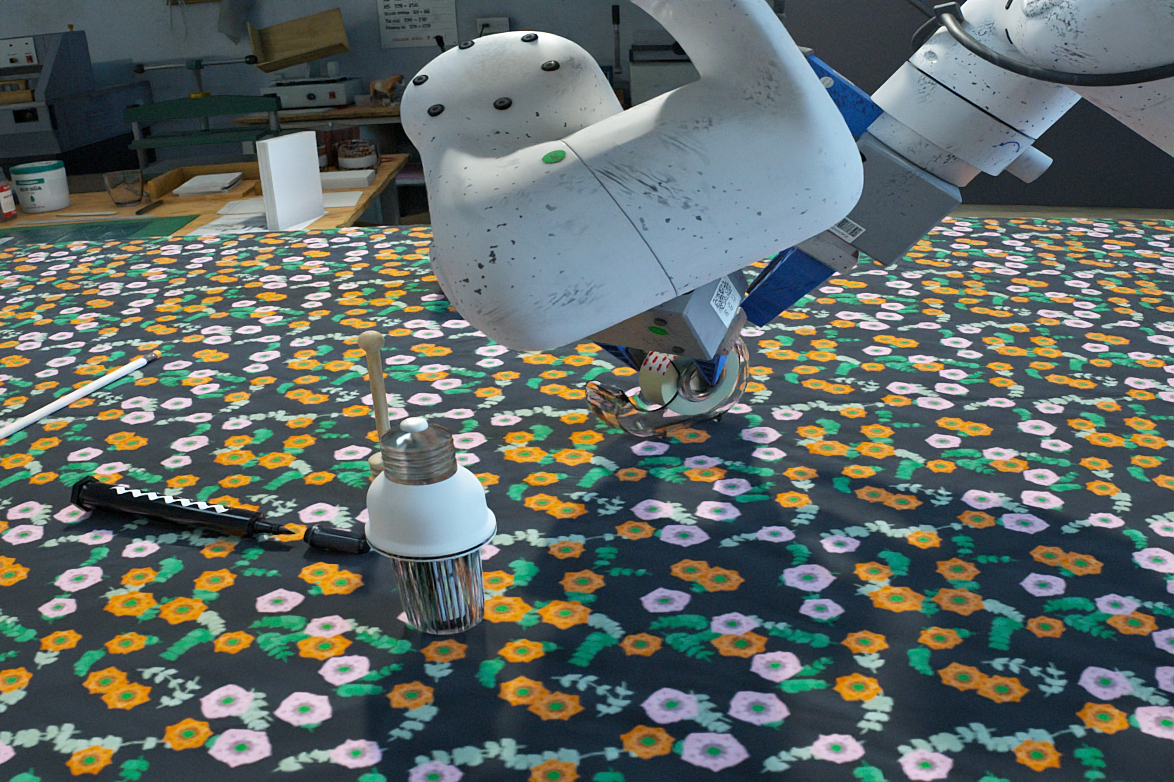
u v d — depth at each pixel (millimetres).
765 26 287
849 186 316
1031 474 525
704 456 561
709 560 459
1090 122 1552
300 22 3721
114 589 441
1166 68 334
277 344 762
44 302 903
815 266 488
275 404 649
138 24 3886
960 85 428
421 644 402
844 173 311
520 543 478
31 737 342
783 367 686
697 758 334
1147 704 344
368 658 393
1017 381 651
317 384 680
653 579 445
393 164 2454
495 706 364
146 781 323
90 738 343
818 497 512
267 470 557
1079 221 1107
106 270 1008
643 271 314
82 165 3513
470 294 314
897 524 482
